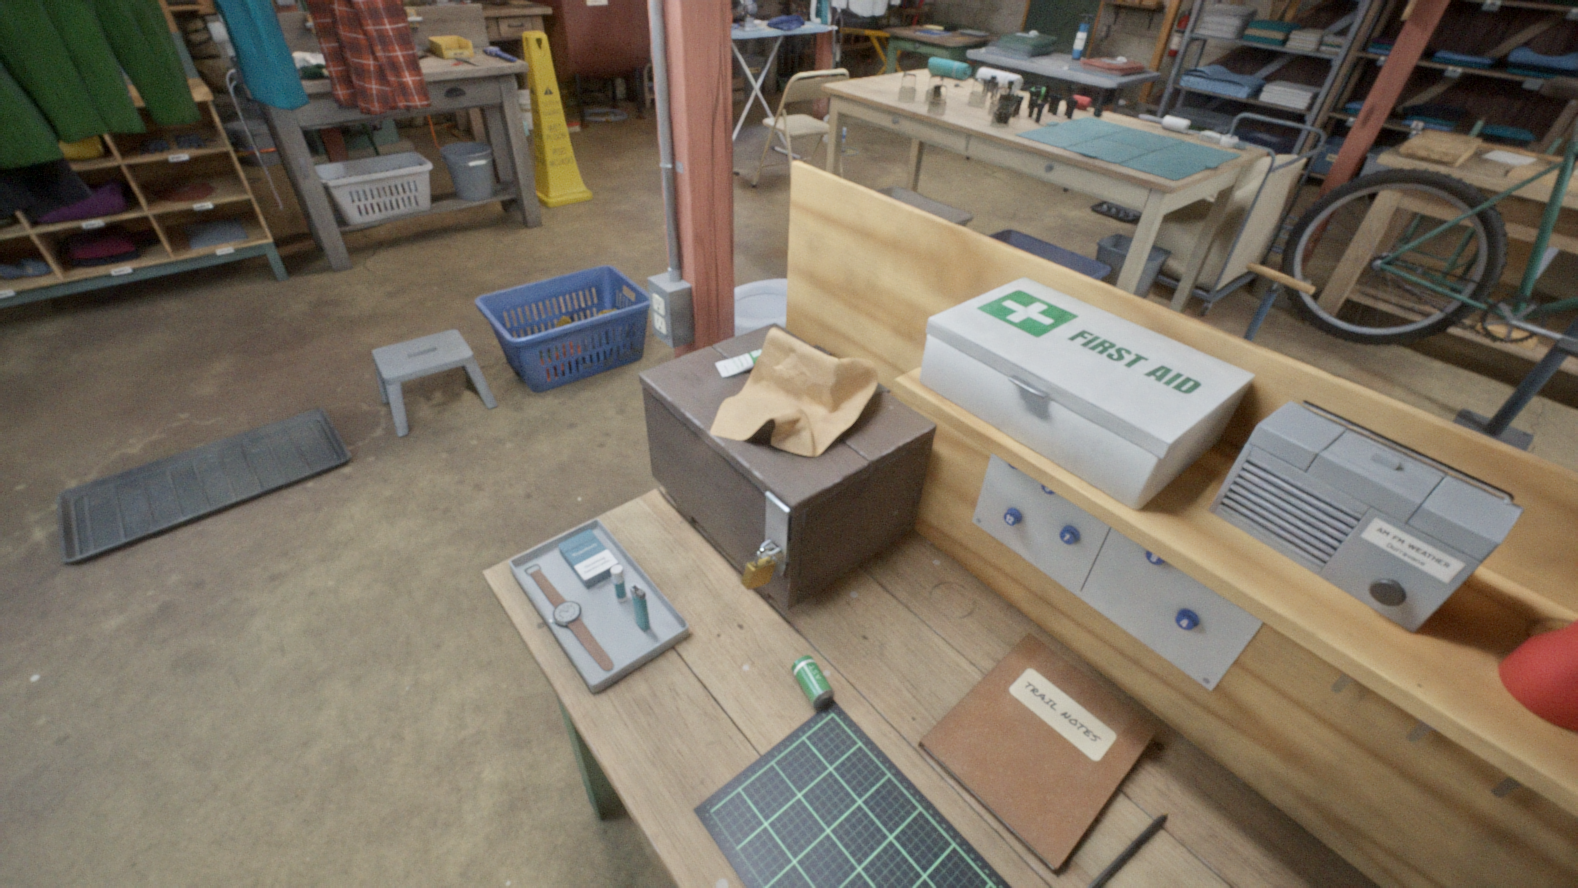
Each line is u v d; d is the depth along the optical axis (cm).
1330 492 52.9
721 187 114.5
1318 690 72.4
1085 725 87.2
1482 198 234.7
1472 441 54.9
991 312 72.6
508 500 224.3
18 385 262.3
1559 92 209.5
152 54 177.0
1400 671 49.1
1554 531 53.2
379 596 192.5
